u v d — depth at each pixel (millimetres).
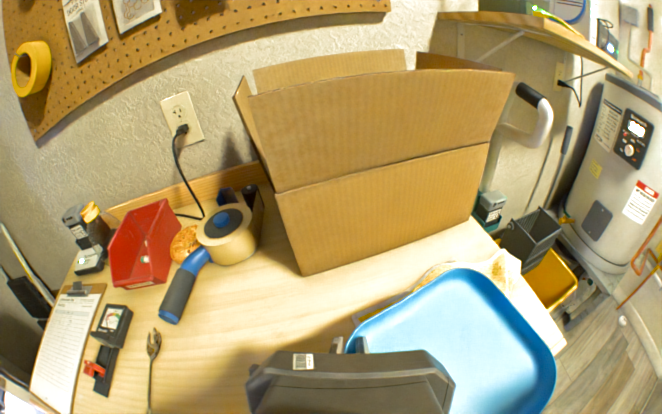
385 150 243
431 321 203
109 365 214
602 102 511
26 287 427
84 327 267
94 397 172
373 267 341
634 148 354
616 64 215
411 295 201
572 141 744
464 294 220
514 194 844
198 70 376
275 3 318
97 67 275
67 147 351
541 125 331
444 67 326
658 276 387
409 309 212
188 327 289
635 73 370
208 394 213
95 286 349
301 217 272
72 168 386
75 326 265
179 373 232
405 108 206
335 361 117
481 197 559
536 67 492
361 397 86
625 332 534
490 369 157
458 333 190
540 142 351
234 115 453
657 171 276
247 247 372
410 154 259
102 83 299
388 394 86
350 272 340
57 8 141
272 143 197
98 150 393
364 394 88
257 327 287
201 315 305
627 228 464
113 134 388
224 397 212
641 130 299
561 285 750
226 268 372
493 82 201
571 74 516
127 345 257
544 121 321
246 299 323
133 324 288
